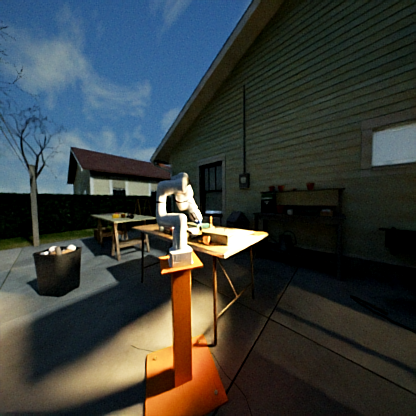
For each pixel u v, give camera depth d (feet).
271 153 9.413
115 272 7.161
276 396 2.559
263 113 9.640
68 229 17.508
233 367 3.014
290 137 8.647
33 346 3.513
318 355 3.223
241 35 9.386
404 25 5.803
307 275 6.635
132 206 22.796
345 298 5.063
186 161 15.117
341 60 7.070
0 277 6.825
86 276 6.810
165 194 2.783
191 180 14.742
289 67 8.547
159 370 2.943
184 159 15.305
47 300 5.166
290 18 8.428
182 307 2.658
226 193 11.922
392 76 6.053
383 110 6.254
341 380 2.773
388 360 3.105
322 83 7.584
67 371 2.982
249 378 2.823
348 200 7.082
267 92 9.429
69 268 5.534
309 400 2.503
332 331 3.804
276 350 3.343
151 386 2.690
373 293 5.311
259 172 9.992
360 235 6.869
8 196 14.301
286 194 8.910
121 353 3.323
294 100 8.429
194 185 14.446
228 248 3.272
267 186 9.679
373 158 6.678
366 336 3.653
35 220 11.659
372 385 2.693
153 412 2.357
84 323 4.162
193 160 14.380
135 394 2.611
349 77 6.892
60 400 2.545
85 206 18.628
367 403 2.457
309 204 8.158
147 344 3.524
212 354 3.275
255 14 8.706
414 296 5.119
